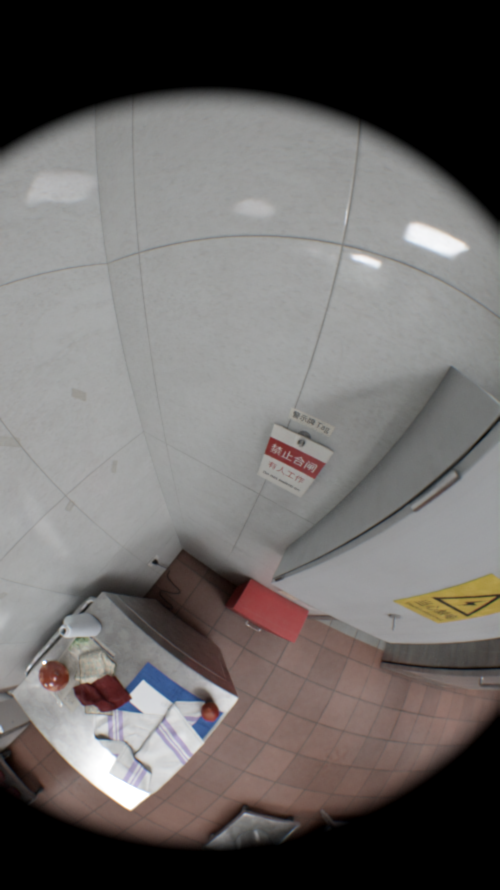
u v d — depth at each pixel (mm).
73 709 284
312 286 141
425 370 121
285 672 974
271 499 431
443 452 97
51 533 421
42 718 226
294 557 400
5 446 252
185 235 154
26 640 409
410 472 138
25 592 381
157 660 441
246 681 952
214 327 241
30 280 155
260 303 185
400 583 170
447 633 146
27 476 315
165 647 486
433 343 100
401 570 158
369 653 953
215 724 309
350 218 70
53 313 218
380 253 80
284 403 263
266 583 922
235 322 220
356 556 196
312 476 300
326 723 638
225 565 1137
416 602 166
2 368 195
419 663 562
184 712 333
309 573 299
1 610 309
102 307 282
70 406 342
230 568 1120
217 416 362
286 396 254
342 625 1158
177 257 183
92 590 697
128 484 635
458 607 113
